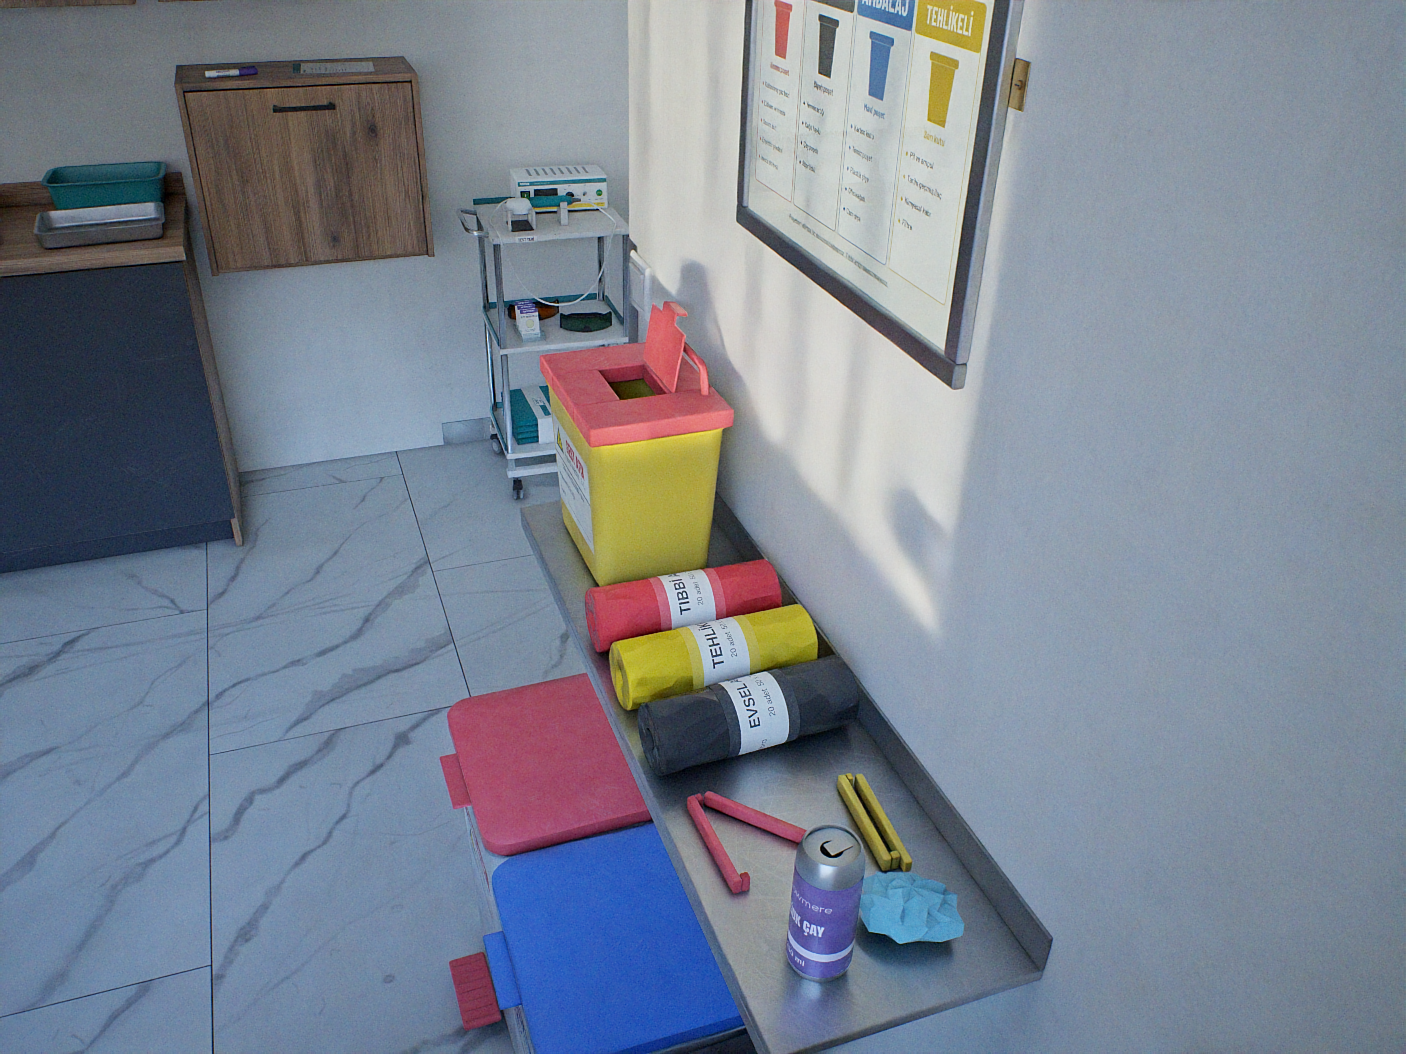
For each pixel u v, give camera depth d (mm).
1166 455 708
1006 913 973
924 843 1052
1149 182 683
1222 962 732
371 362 3706
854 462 1118
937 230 901
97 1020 2036
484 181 3540
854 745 1162
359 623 3059
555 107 3501
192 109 2928
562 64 3444
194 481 3199
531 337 3445
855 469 1118
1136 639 763
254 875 2326
